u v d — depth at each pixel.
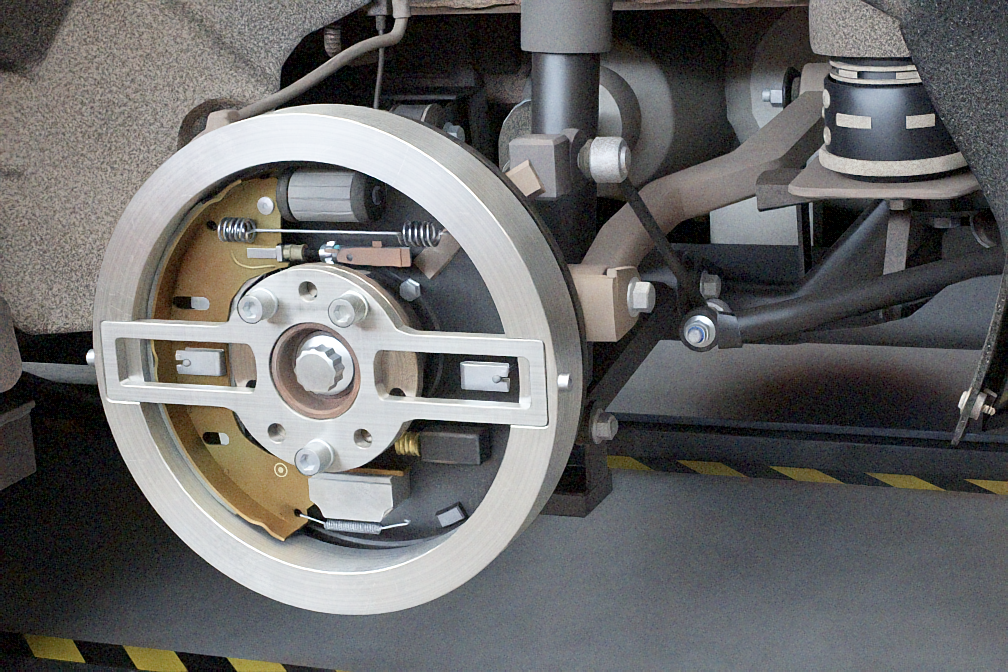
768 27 1.753
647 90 1.735
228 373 1.342
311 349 1.271
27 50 1.604
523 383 1.227
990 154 1.284
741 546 2.229
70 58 1.590
